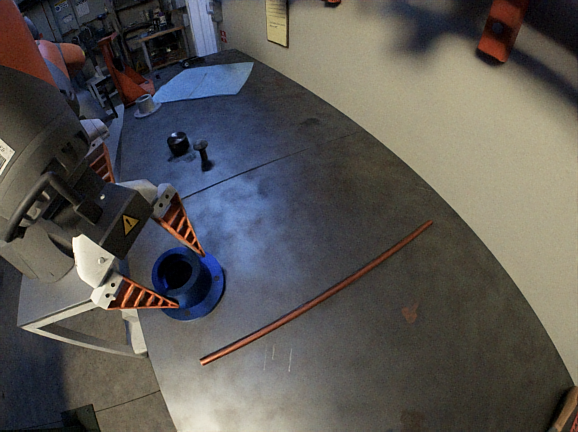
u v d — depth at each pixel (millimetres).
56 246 415
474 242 324
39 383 785
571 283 182
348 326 266
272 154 443
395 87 382
